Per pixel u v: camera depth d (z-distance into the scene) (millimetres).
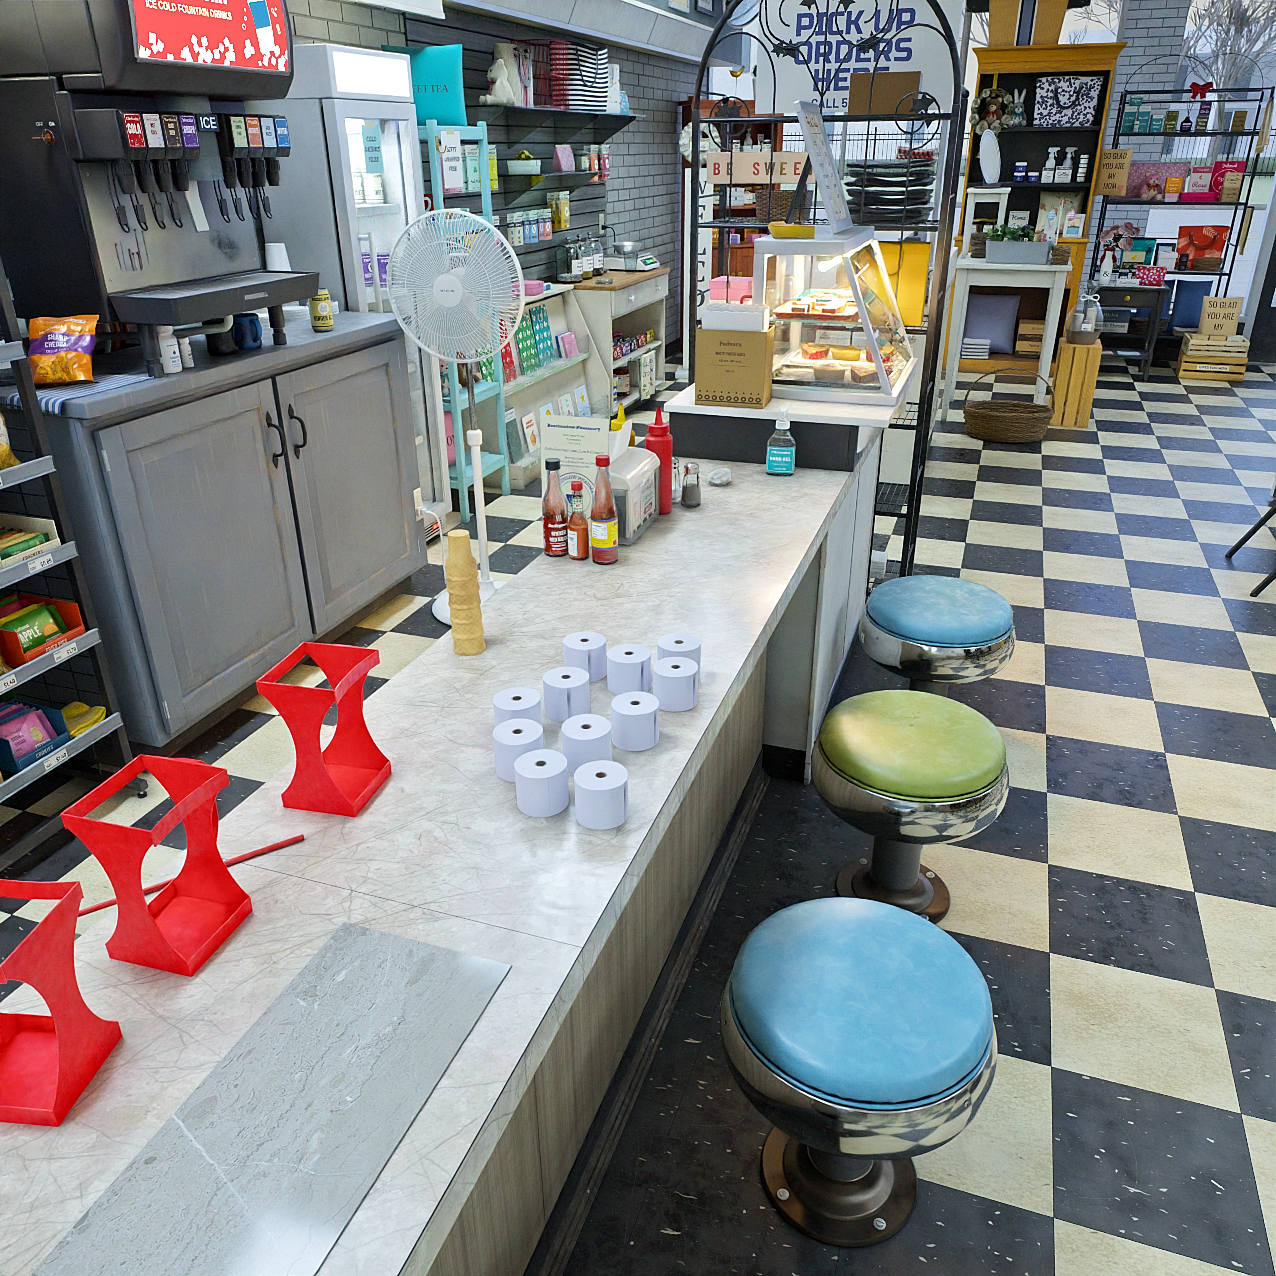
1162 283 6868
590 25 5165
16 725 2347
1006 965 2062
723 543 2105
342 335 3088
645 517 2178
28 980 810
